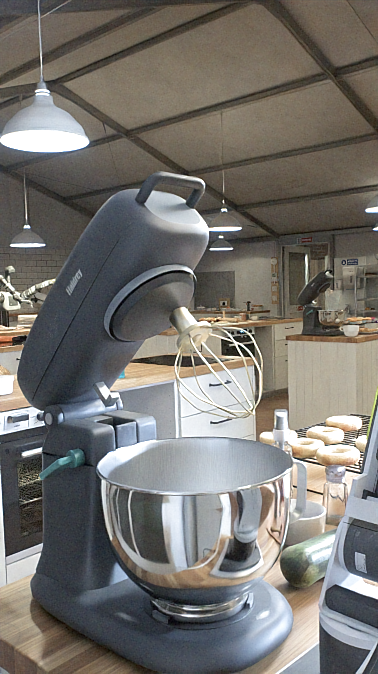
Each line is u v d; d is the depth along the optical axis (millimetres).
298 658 626
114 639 660
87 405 826
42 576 791
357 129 6864
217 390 3253
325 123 6862
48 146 2923
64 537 784
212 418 3230
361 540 552
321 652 554
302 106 6626
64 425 781
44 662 661
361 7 5057
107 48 5822
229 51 5949
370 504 559
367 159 7456
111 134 8130
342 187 8323
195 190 714
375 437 598
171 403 3062
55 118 2594
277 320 7286
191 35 5835
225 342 6602
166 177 661
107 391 806
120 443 774
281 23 5438
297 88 6335
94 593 739
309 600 774
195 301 12022
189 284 720
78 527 765
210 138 7694
